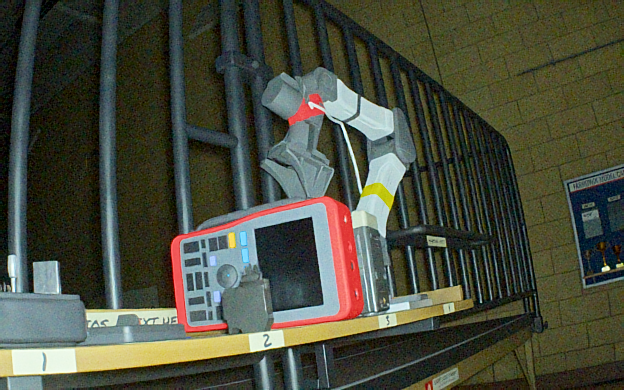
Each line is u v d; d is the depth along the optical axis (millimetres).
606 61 3887
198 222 6731
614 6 3850
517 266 2603
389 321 697
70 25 10120
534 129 4271
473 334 2093
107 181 755
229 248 715
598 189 3838
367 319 654
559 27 4185
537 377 3927
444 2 4953
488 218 2292
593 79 3957
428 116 4942
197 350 428
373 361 1697
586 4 4024
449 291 1008
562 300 3928
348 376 1368
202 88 7031
